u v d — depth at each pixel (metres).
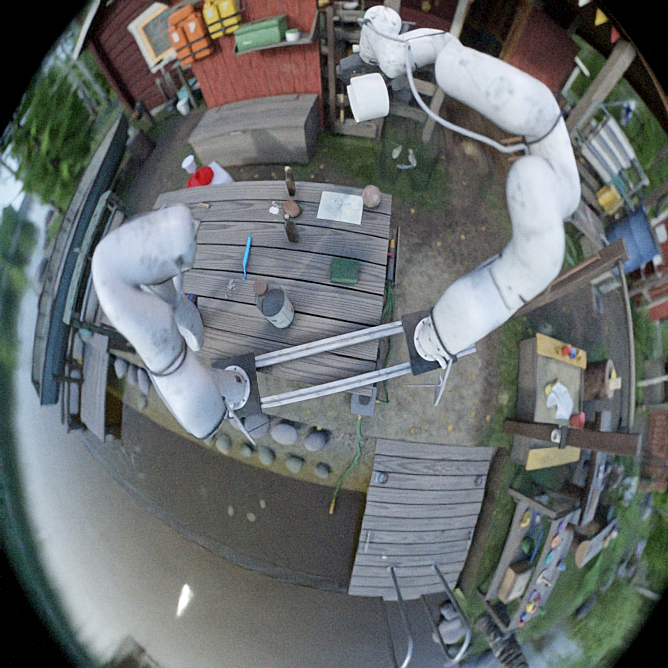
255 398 0.685
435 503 1.413
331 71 1.215
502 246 1.718
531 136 0.184
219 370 0.559
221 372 0.560
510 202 0.198
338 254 0.795
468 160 1.878
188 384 0.297
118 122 1.246
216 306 0.765
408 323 0.723
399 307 1.617
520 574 0.952
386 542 1.369
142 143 1.736
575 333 1.613
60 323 1.116
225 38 0.793
